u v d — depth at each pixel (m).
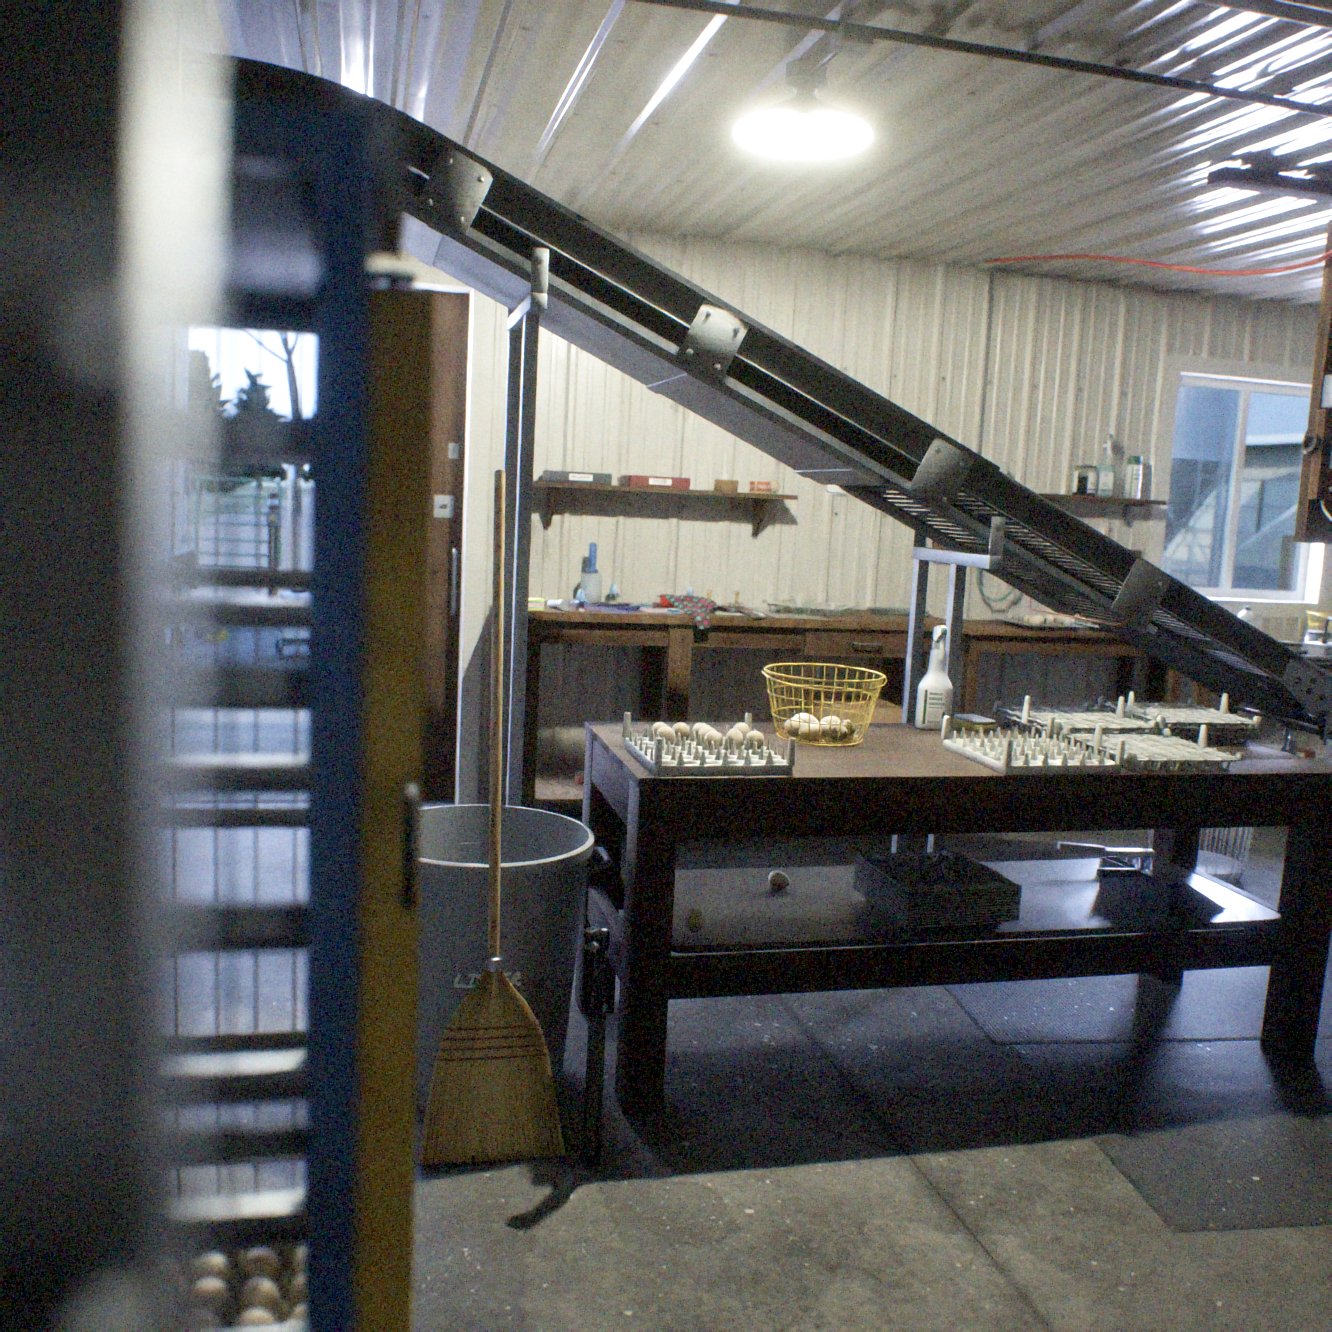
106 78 0.148
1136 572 3.402
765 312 5.171
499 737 2.520
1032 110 3.177
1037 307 5.440
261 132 0.563
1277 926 3.156
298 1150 0.660
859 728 3.303
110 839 0.161
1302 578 6.084
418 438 0.950
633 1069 2.682
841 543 5.393
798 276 5.183
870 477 3.189
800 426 3.119
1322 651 4.204
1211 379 5.804
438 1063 2.464
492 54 3.008
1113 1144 2.656
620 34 2.858
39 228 0.146
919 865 3.071
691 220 4.711
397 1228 1.036
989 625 5.324
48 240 0.147
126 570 0.157
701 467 5.200
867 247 5.094
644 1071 2.689
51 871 0.160
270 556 12.187
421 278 4.802
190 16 0.166
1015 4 2.557
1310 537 3.811
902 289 5.299
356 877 0.621
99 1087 0.165
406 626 0.968
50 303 0.148
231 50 3.075
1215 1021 3.347
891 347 5.305
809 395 3.112
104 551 0.156
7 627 0.155
